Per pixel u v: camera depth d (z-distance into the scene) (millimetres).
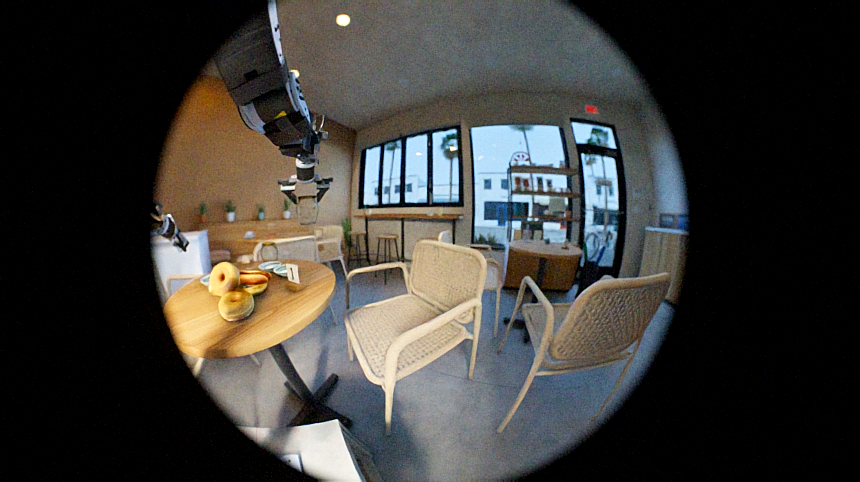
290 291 301
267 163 1534
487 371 631
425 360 406
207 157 656
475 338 526
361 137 3081
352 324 583
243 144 1107
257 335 130
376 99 2085
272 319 182
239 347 90
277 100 96
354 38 840
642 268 691
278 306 227
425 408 432
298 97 113
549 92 1335
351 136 3039
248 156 1227
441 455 182
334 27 621
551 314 321
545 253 708
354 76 1467
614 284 167
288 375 282
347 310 671
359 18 594
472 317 534
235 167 1080
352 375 596
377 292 1733
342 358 710
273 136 146
